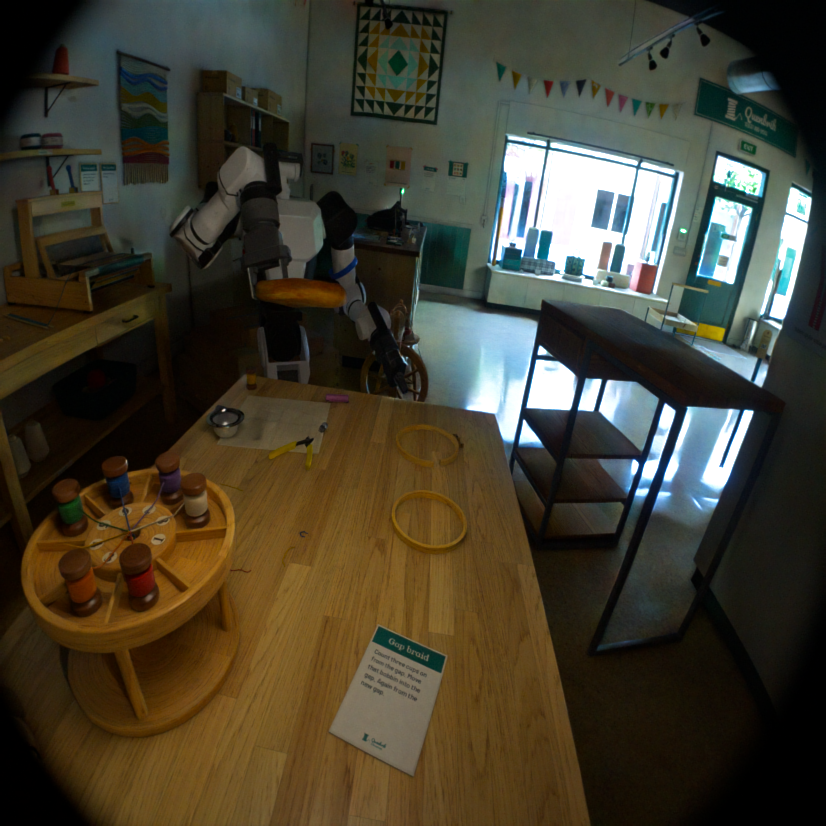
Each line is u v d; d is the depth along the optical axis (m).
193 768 0.407
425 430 1.096
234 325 2.519
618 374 1.796
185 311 3.710
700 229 6.251
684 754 1.257
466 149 6.226
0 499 1.526
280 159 1.276
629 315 2.071
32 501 1.894
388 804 0.408
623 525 2.113
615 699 1.441
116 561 0.413
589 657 1.590
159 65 2.766
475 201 6.479
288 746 0.445
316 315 5.111
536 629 0.617
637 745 1.294
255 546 0.694
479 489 0.904
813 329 1.348
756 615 1.496
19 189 1.843
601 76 5.655
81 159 2.255
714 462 3.083
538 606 0.655
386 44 5.770
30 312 1.787
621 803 1.136
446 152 6.268
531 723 0.495
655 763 1.239
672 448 1.250
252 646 0.543
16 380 1.456
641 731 1.337
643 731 1.337
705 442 3.369
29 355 1.473
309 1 5.648
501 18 5.533
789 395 1.468
